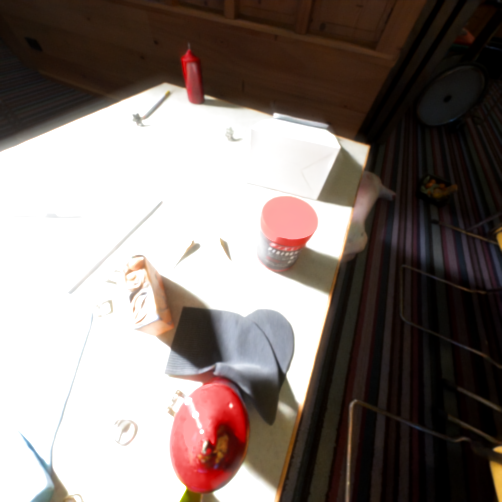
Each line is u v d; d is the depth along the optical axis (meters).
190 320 0.249
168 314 0.239
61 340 0.226
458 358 0.943
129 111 0.536
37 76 2.301
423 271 1.182
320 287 0.291
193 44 1.337
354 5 0.946
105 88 1.991
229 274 0.291
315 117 1.339
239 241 0.325
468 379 0.897
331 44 1.043
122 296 0.261
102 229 0.311
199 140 0.484
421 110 2.272
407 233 1.373
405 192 1.629
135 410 0.199
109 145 0.444
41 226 0.305
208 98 0.622
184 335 0.239
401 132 2.240
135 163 0.416
